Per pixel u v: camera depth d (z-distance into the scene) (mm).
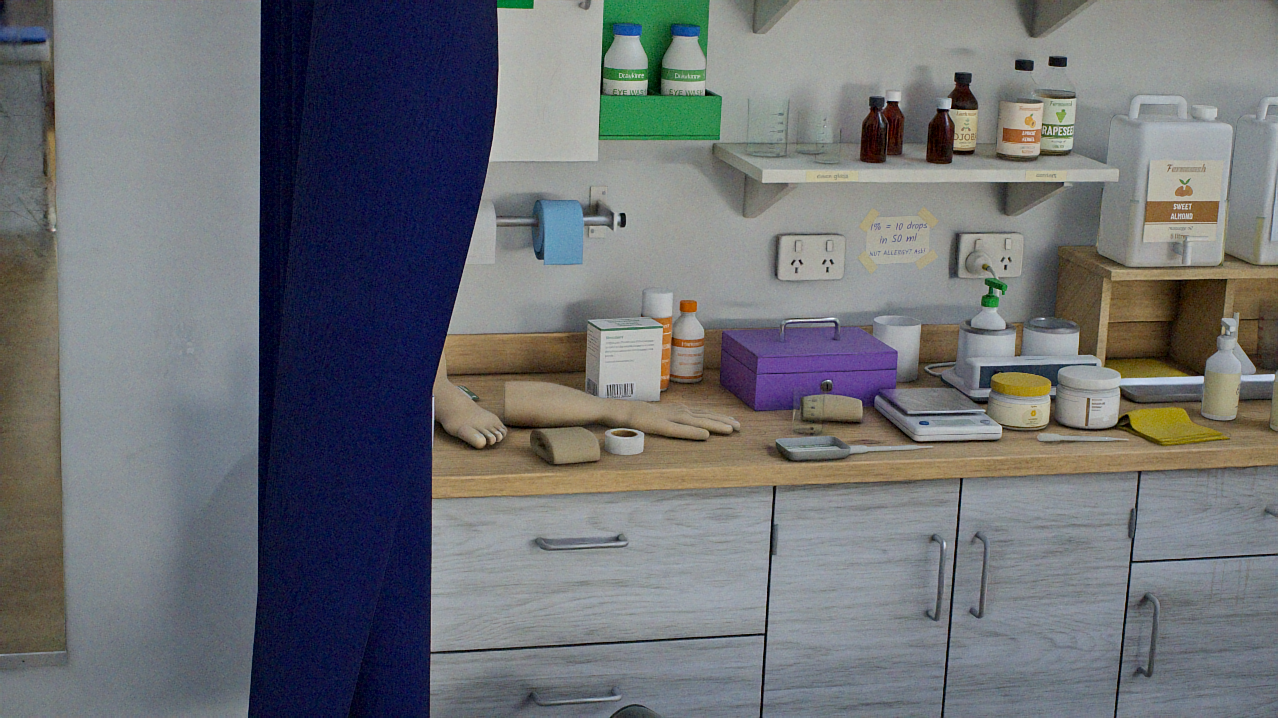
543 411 3686
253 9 3787
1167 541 3813
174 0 3751
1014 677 3802
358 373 2708
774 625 3665
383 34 2634
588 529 3543
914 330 4082
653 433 3702
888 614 3713
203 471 3957
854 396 3913
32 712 3984
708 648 3645
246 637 4051
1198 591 3853
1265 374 4198
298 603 2795
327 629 2784
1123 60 4209
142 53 3759
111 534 3943
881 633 3718
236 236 3873
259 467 3193
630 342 3857
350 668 2788
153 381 3897
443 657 3534
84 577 3949
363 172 2663
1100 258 4146
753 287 4133
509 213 3984
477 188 2693
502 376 4020
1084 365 3997
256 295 3906
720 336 4122
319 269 2704
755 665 3674
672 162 4036
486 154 2697
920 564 3705
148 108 3783
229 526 3993
